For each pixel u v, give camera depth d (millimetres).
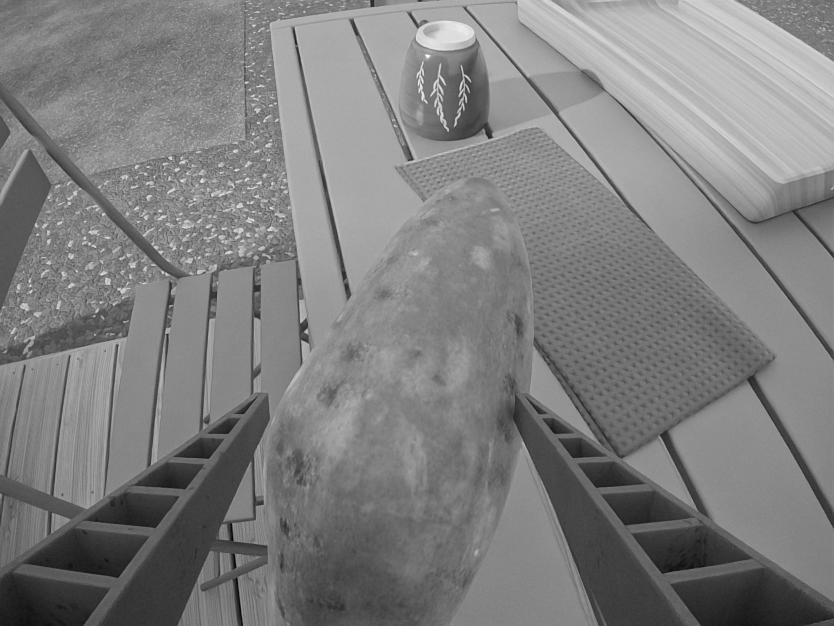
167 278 1350
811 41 2483
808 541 244
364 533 126
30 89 2137
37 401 1105
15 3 3138
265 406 148
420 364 143
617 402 299
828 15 2835
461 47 413
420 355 145
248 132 1777
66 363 1176
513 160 446
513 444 157
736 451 280
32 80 2201
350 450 132
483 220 183
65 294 1320
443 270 165
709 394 301
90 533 75
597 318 339
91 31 2540
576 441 122
